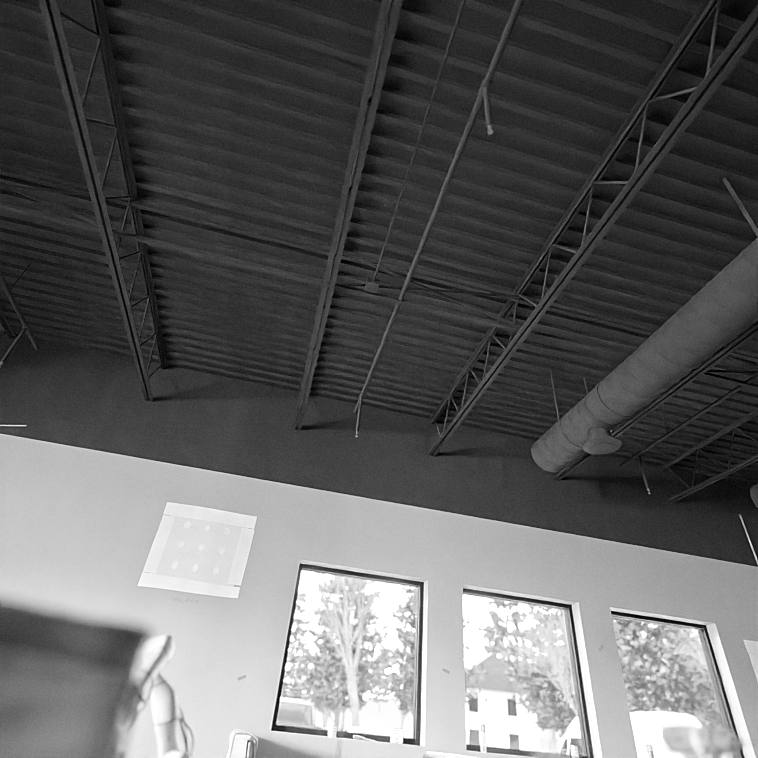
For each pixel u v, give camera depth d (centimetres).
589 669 512.3
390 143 348.5
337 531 530.8
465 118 330.4
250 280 467.1
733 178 348.6
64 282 495.6
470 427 654.6
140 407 557.0
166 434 546.3
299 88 324.9
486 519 582.6
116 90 333.7
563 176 361.7
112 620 61.5
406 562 529.8
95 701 57.5
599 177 351.8
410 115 335.5
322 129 348.2
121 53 318.8
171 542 484.1
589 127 329.2
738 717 528.1
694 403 566.3
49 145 371.4
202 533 496.0
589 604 553.2
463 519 575.3
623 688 509.7
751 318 330.8
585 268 423.3
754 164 343.2
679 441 634.8
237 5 292.3
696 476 702.9
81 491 490.8
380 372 573.5
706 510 671.8
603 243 401.3
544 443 519.8
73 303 520.3
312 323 511.5
